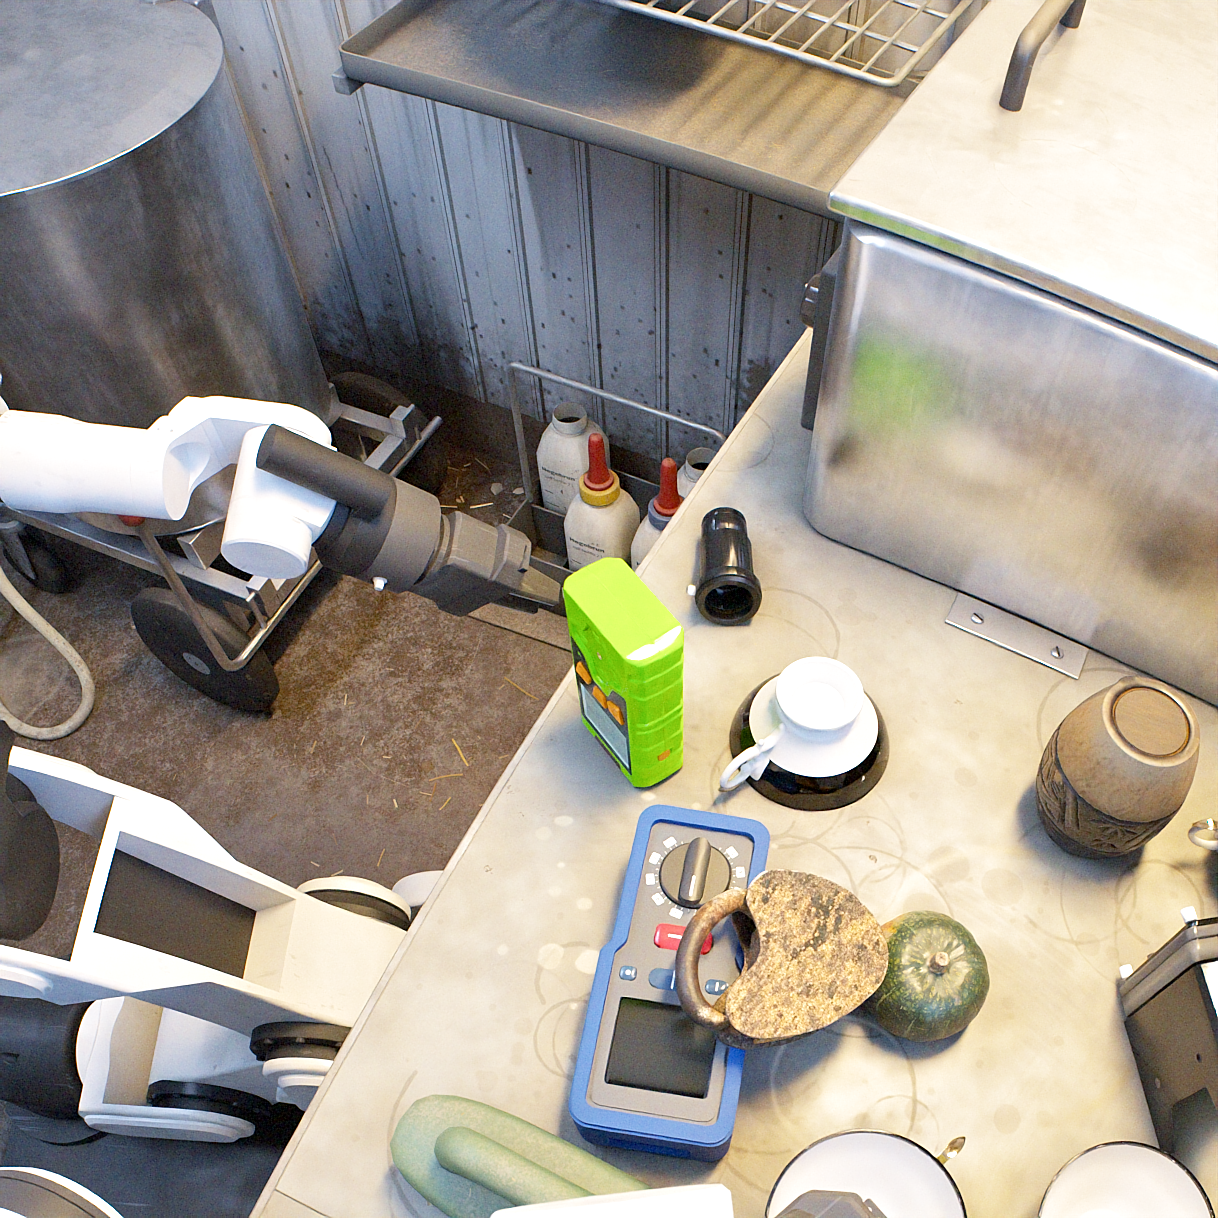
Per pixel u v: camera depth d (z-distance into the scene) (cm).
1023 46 49.7
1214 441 52.1
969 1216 57.0
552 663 169.2
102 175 89.1
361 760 159.5
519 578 83.7
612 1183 50.7
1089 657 70.5
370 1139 54.4
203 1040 106.2
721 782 61.1
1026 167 50.9
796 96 97.5
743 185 90.0
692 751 64.3
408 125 124.2
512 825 61.2
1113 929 63.8
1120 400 52.3
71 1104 109.1
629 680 52.4
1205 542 58.4
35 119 87.8
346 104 123.7
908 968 56.1
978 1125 58.8
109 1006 109.2
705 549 66.0
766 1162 56.7
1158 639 67.0
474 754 162.1
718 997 54.6
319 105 125.0
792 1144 57.2
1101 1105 60.0
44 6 95.0
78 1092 108.9
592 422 154.8
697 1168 56.1
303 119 127.3
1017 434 57.0
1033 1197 57.8
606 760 63.4
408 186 133.4
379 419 152.6
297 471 67.5
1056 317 49.4
